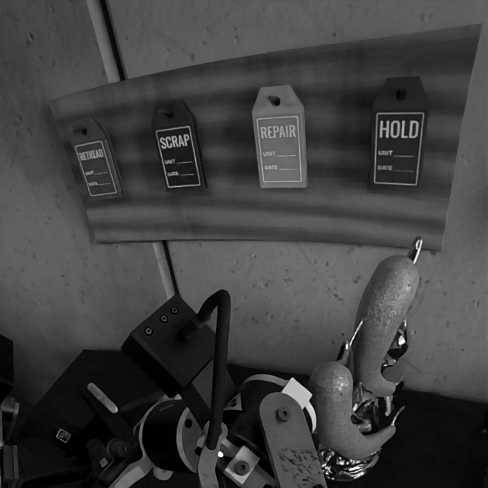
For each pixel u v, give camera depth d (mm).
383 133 380
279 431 216
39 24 437
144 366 226
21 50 469
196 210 567
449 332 573
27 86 506
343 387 410
